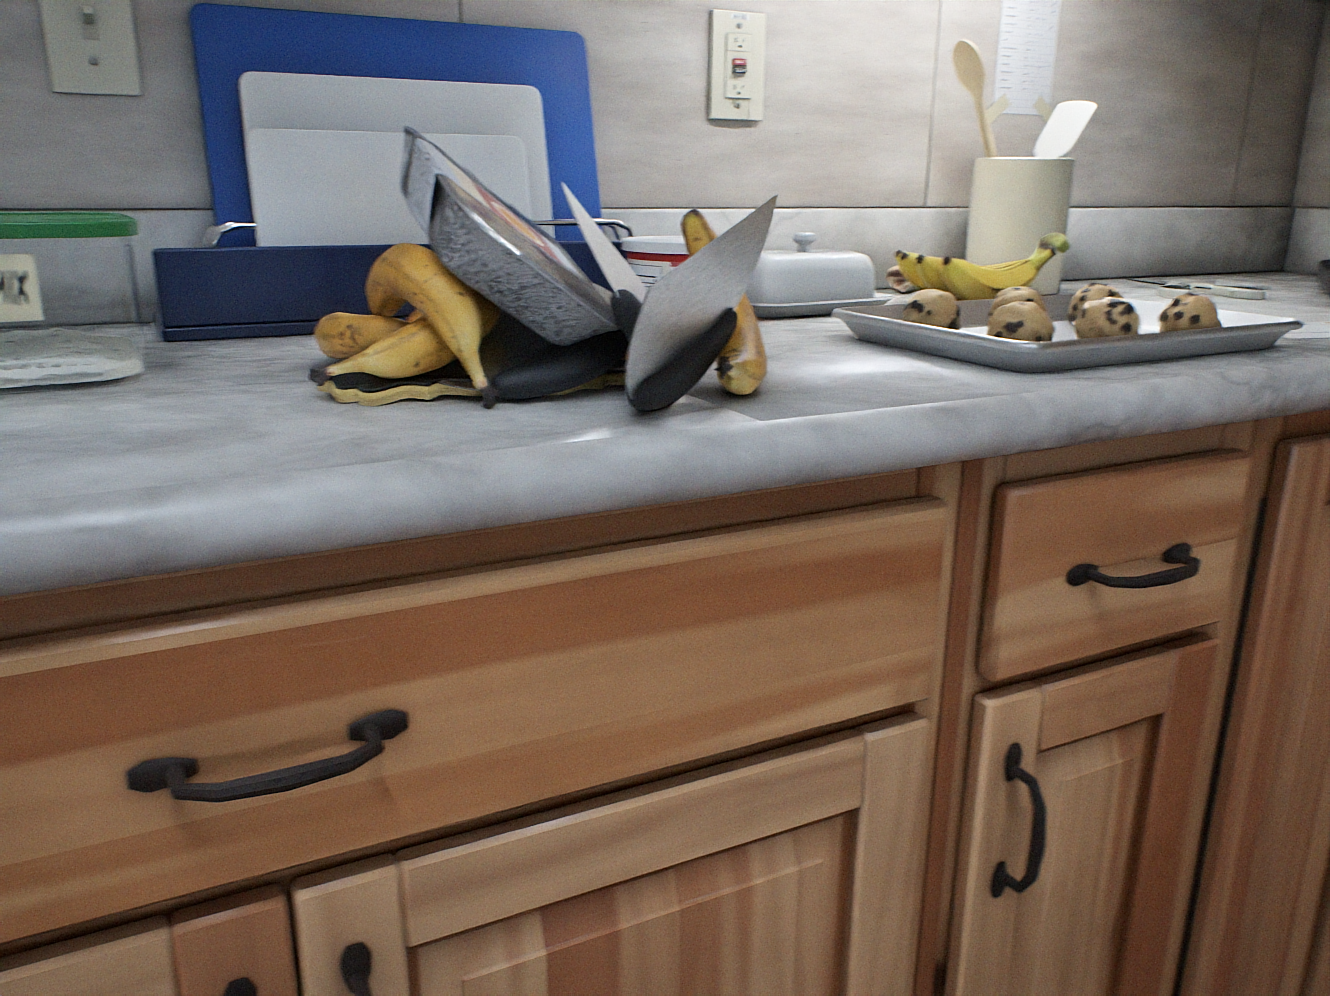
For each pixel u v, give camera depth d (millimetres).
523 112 1057
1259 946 1055
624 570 600
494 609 569
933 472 718
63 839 497
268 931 557
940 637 762
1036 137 1450
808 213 1298
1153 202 1585
